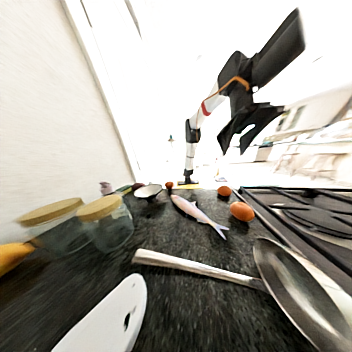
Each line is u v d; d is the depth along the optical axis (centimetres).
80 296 15.6
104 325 11.6
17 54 28.1
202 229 23.3
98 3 50.7
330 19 123.2
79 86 38.6
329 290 9.5
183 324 12.1
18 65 27.9
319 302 12.1
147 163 86.5
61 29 36.5
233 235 21.4
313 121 365.7
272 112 20.6
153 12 88.8
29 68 29.2
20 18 29.7
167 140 148.6
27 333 13.9
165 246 20.2
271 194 37.4
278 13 104.6
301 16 17.2
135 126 69.6
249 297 13.6
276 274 14.9
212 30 104.0
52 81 32.5
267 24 110.0
